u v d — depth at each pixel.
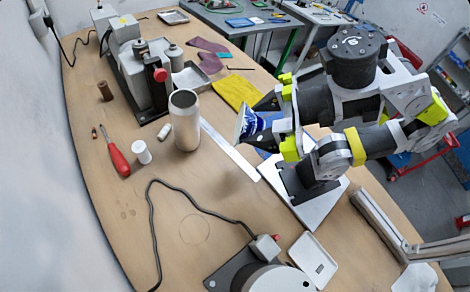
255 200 0.429
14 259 0.093
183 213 0.384
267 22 1.023
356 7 2.585
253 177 0.459
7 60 0.187
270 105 0.308
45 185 0.216
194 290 0.307
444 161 2.203
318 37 2.699
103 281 0.224
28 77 0.267
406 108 0.173
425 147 0.263
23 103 0.225
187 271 0.324
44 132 0.280
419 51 2.107
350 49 0.148
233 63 0.701
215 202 0.410
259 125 0.292
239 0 1.198
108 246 0.322
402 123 0.294
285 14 1.179
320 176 0.377
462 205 1.769
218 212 0.399
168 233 0.356
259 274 0.222
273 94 0.297
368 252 0.397
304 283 0.210
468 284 0.830
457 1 1.179
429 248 0.312
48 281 0.121
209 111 0.546
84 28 0.719
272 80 0.687
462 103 1.807
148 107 0.492
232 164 0.468
